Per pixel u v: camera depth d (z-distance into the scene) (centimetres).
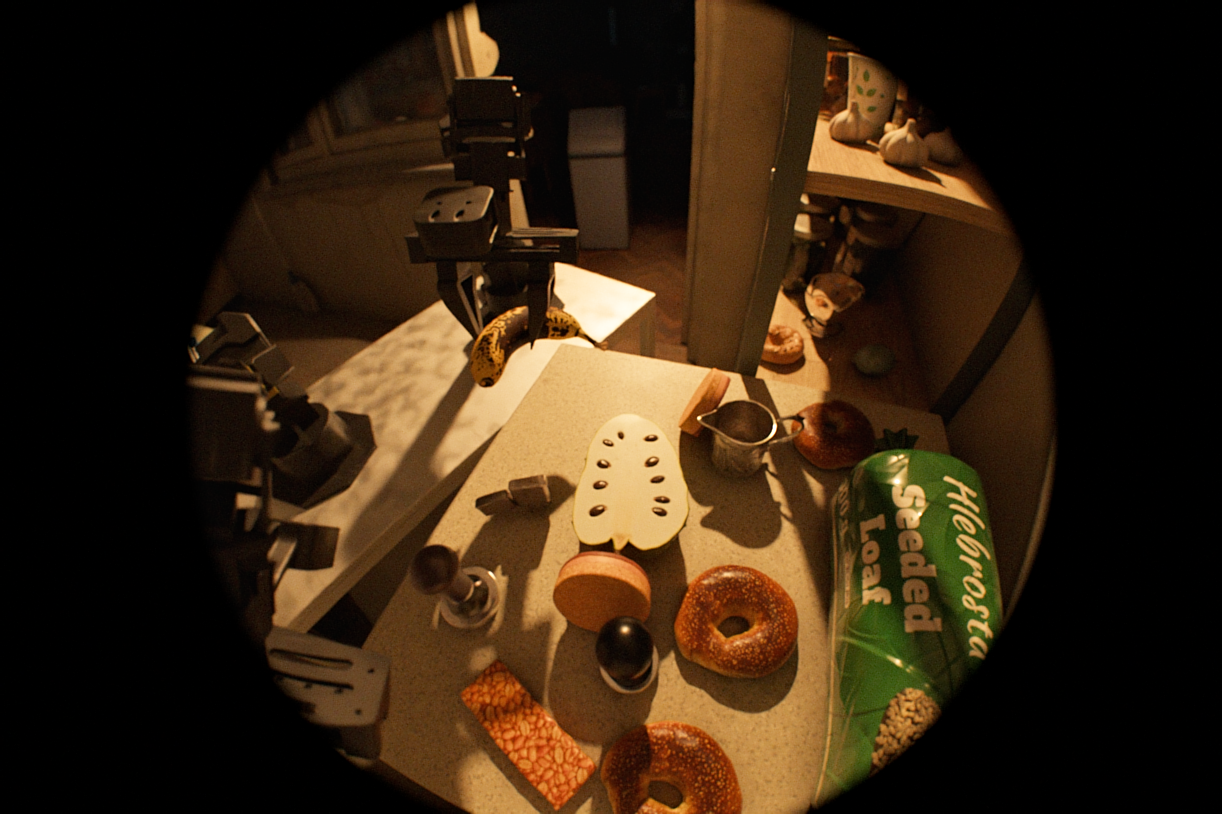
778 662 28.5
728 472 42.0
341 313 235.7
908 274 71.7
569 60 507.3
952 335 51.6
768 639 29.2
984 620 19.8
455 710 29.0
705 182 122.1
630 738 26.0
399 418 70.0
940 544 23.7
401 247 176.5
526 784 25.4
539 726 27.2
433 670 31.2
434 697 29.7
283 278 229.9
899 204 33.6
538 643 32.6
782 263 42.0
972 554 22.9
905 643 20.7
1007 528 32.5
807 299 62.8
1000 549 32.7
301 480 58.9
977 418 42.3
